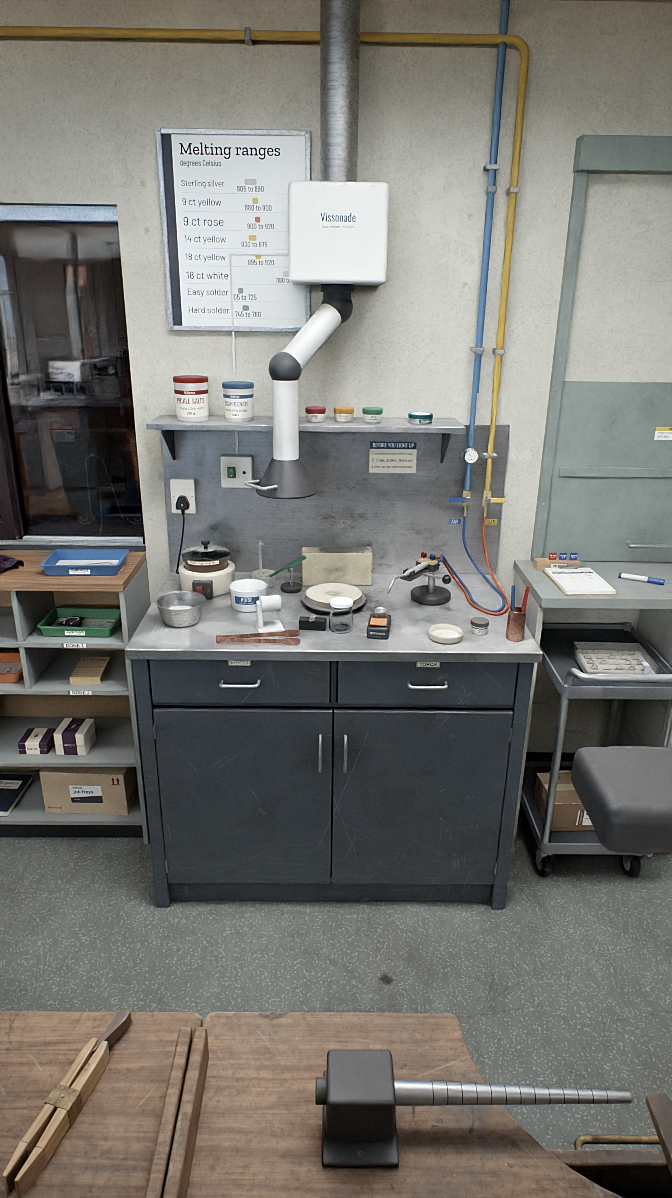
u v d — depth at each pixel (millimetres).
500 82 1984
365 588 2390
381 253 1958
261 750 2103
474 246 2171
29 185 2107
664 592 2250
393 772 2133
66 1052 864
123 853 2534
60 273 2291
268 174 2090
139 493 2544
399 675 2019
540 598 2203
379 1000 2013
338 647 1979
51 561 2332
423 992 2038
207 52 1995
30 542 2557
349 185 1901
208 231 2141
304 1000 2010
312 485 2152
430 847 2231
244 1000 2008
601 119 2057
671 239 2168
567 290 2193
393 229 2154
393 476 2401
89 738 2526
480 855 2243
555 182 2113
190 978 2071
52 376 2402
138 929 2229
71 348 2372
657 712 2432
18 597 2261
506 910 2317
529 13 1968
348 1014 915
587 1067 1843
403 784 2148
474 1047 1889
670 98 2040
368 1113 752
